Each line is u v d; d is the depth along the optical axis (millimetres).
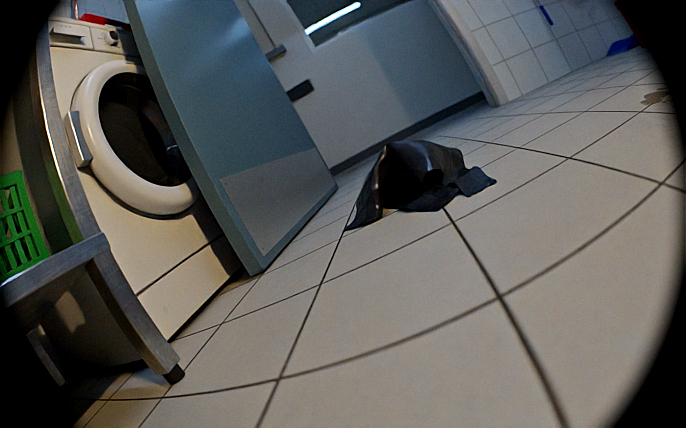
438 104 2666
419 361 197
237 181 752
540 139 515
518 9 1217
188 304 595
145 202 561
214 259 750
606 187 234
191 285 631
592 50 1179
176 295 575
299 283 504
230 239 683
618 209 193
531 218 287
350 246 554
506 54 1302
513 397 123
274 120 1181
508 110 1106
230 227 675
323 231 799
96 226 323
